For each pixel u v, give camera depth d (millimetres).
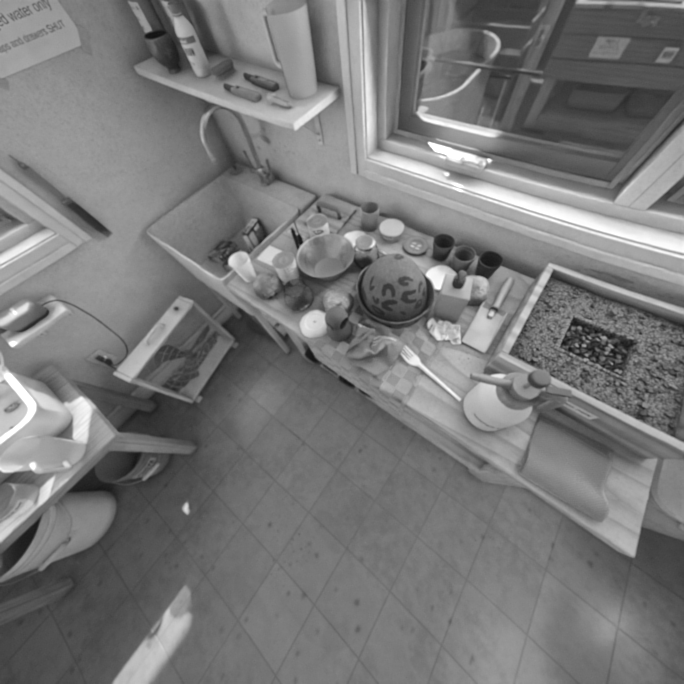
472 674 1139
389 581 1275
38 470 907
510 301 864
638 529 595
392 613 1229
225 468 1563
